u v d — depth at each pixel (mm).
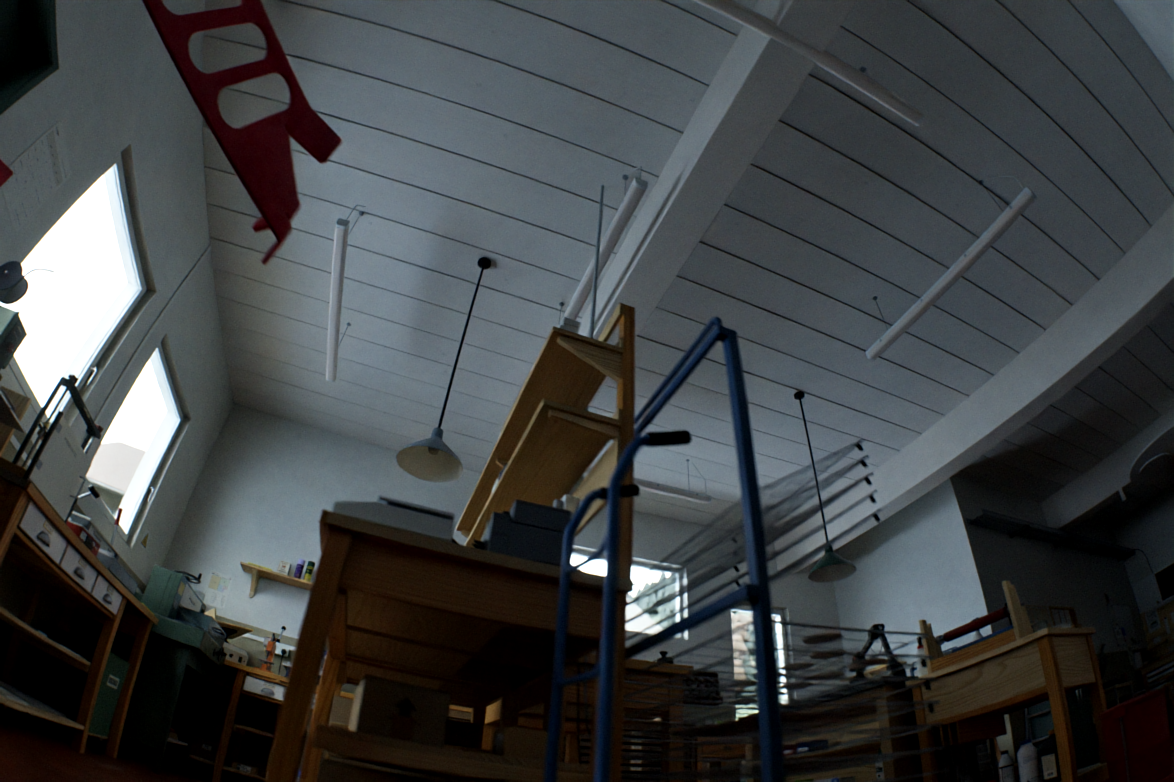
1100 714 1547
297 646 1051
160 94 2338
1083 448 5099
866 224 3336
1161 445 4279
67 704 1813
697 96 2820
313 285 3913
